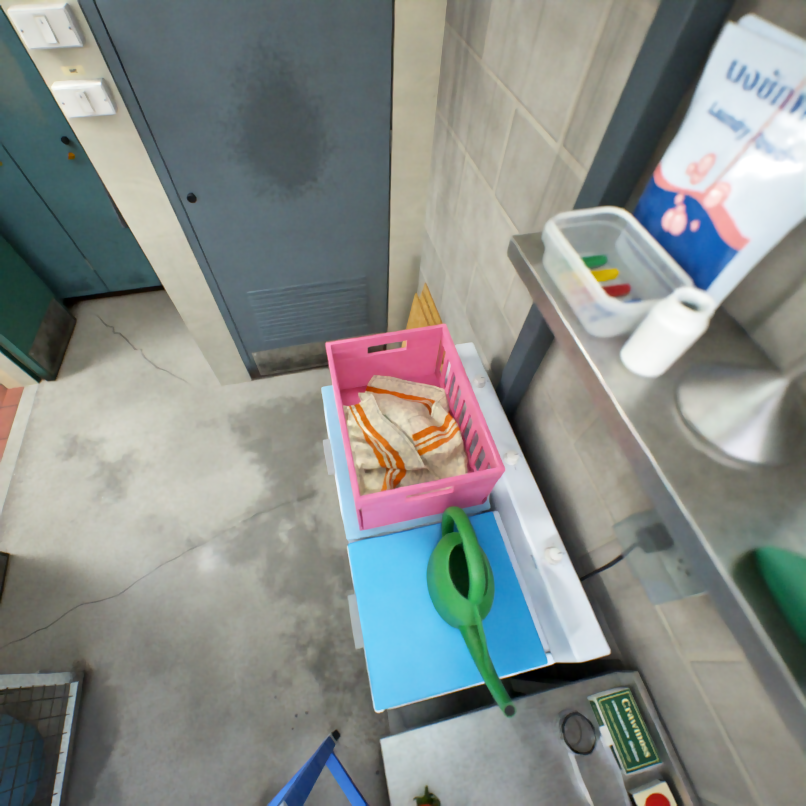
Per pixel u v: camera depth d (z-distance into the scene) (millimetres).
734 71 380
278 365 2109
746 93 374
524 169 847
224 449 1947
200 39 1016
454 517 734
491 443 815
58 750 1347
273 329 1886
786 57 341
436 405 1037
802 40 338
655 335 387
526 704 777
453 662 783
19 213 1953
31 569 1649
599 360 439
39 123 1689
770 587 305
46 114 1670
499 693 611
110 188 1251
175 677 1458
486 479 806
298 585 1625
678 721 691
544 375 916
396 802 702
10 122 1666
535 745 745
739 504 354
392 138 1309
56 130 1720
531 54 756
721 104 393
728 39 378
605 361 438
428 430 972
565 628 743
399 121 1272
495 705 780
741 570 324
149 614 1565
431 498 830
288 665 1480
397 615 825
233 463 1908
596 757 736
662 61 443
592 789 713
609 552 796
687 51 436
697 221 414
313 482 1861
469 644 725
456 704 1309
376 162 1361
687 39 426
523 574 885
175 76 1065
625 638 795
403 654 789
